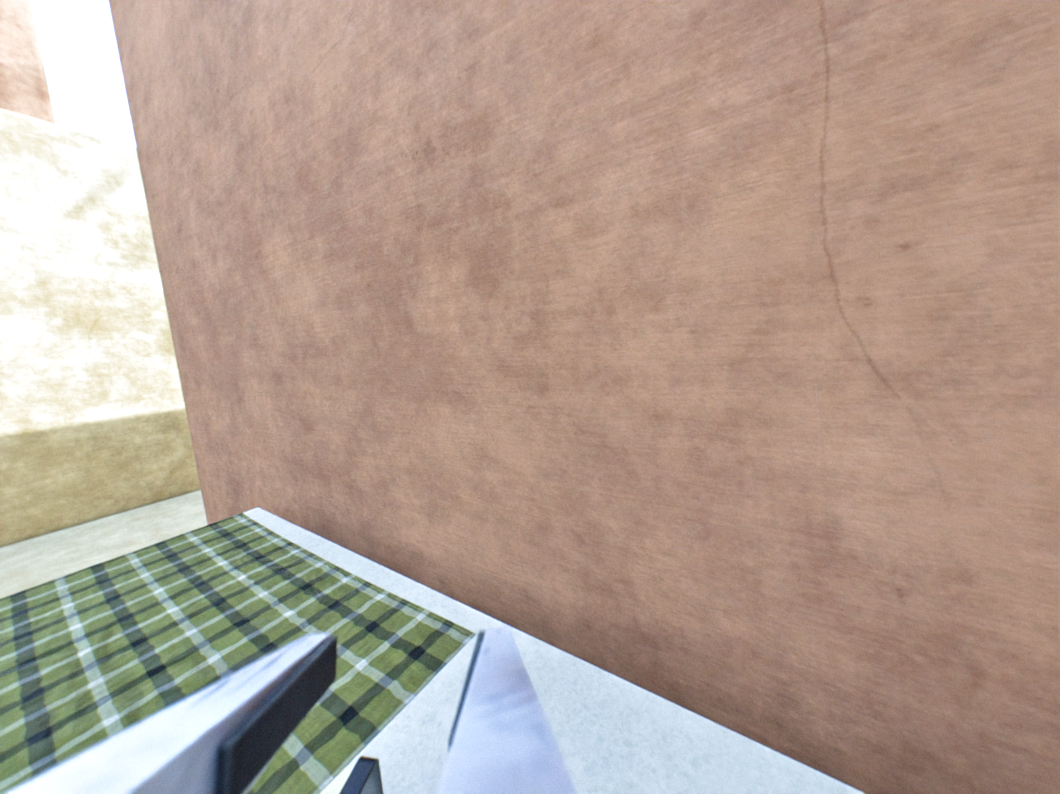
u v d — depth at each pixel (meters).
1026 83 0.254
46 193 2.698
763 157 0.338
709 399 0.393
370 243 0.660
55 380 2.750
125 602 0.578
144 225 3.130
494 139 0.490
